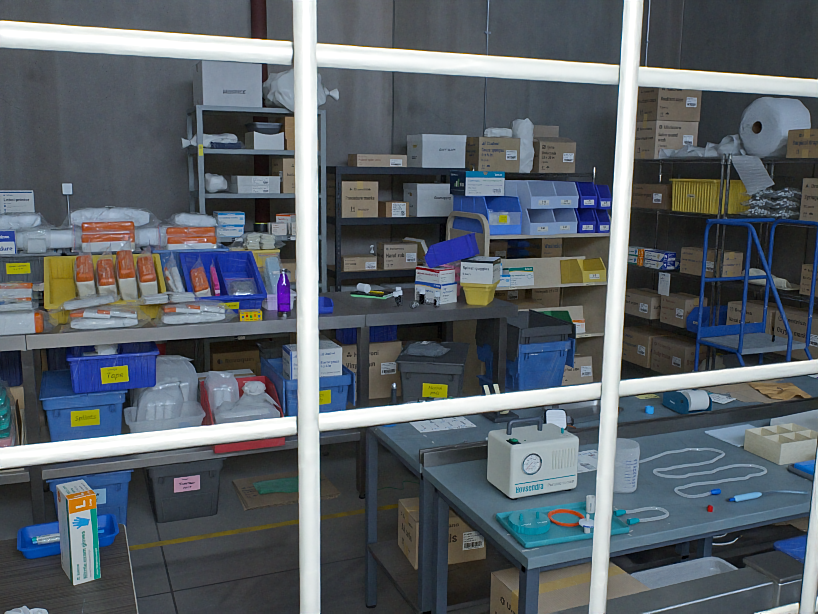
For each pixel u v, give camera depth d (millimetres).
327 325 4227
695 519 2293
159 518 4148
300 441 110
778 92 135
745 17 6360
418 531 3090
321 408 4358
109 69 5939
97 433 3989
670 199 6531
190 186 6008
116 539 2383
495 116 7207
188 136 5942
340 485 4684
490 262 4555
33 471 3792
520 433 2474
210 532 4066
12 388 4226
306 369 108
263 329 4098
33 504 3817
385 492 4592
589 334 5862
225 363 5872
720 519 2295
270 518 4236
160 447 105
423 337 7302
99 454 102
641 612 689
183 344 6484
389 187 6934
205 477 4187
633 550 2260
